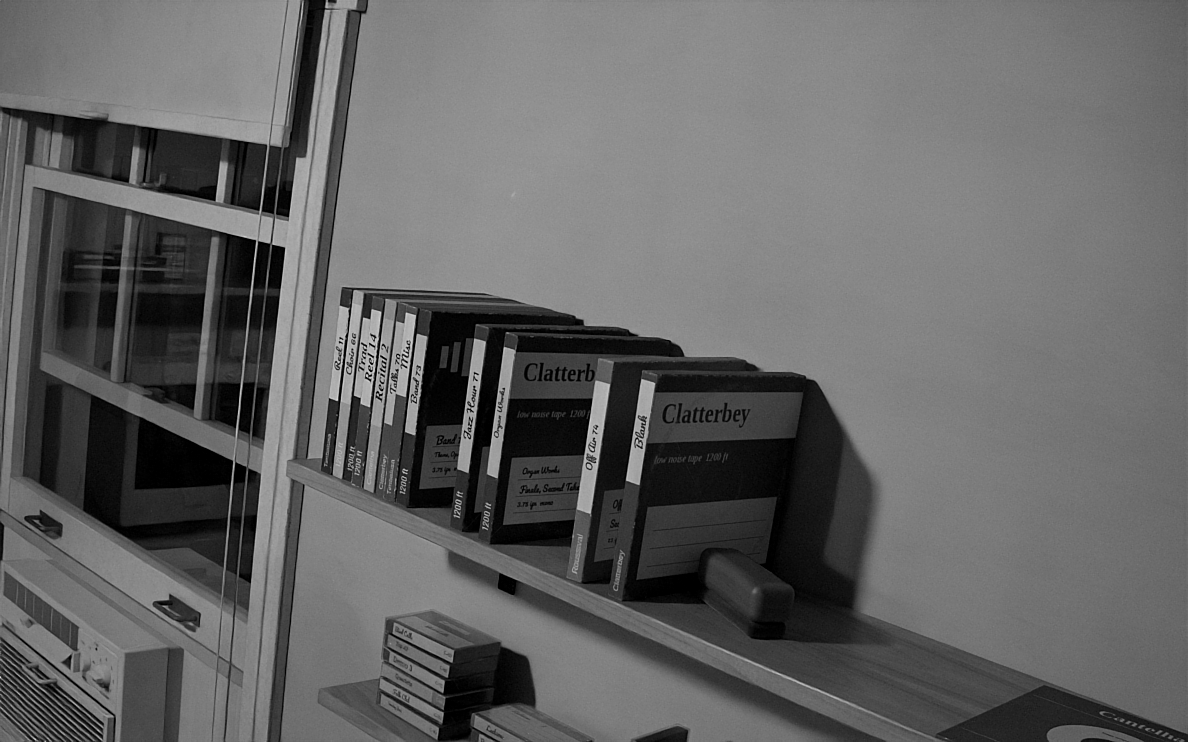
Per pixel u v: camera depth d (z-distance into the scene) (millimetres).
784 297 1308
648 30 1405
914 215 1210
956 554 1197
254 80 1798
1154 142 1058
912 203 1210
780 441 1280
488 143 1571
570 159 1486
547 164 1509
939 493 1206
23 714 2322
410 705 1542
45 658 2344
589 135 1466
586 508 1216
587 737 1455
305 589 1844
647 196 1416
